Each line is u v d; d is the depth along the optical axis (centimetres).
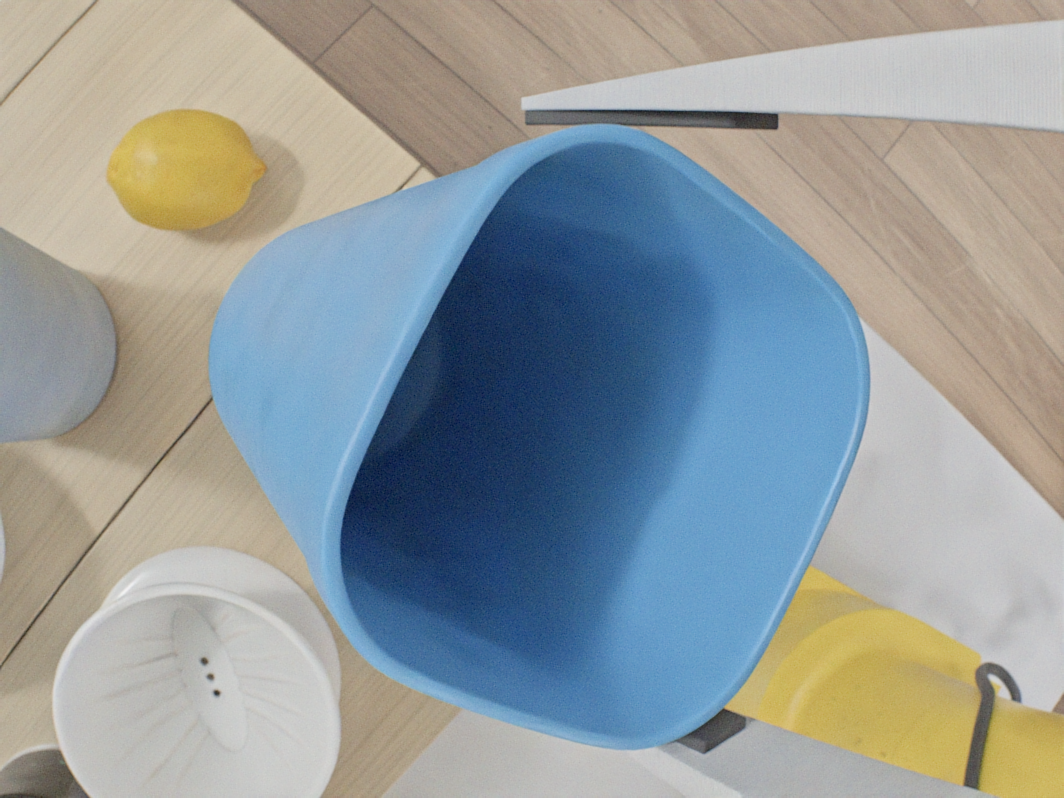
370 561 15.2
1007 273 141.8
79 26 45.1
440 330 20.8
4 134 44.3
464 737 55.6
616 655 14.2
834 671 50.9
